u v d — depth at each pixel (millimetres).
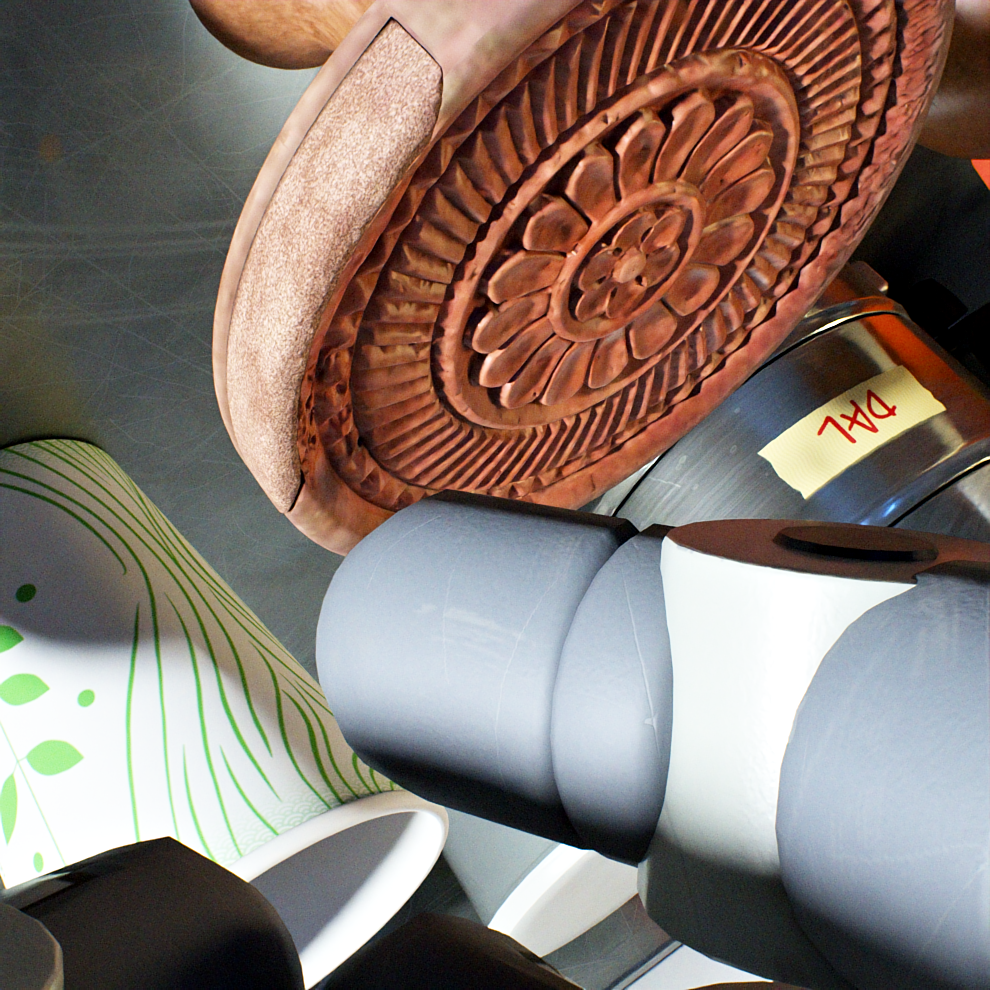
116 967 93
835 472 340
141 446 324
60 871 105
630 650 80
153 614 272
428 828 287
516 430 223
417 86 152
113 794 249
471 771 87
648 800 80
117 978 93
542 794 84
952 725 63
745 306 240
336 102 157
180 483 343
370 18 156
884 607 70
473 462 220
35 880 104
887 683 66
